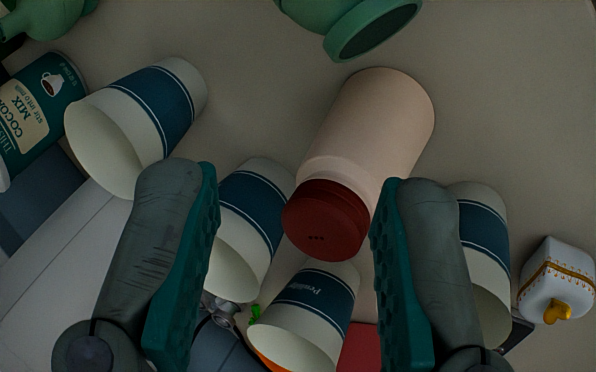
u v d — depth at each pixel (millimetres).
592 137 202
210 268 325
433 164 268
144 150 250
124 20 305
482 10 193
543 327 313
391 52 233
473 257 203
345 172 189
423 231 63
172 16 283
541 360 341
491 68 211
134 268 55
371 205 192
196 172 68
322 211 175
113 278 55
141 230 60
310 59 260
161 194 64
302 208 179
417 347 51
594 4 802
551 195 239
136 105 252
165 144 271
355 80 240
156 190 65
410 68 234
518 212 259
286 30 254
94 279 313
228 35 274
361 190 188
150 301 53
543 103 207
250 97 301
